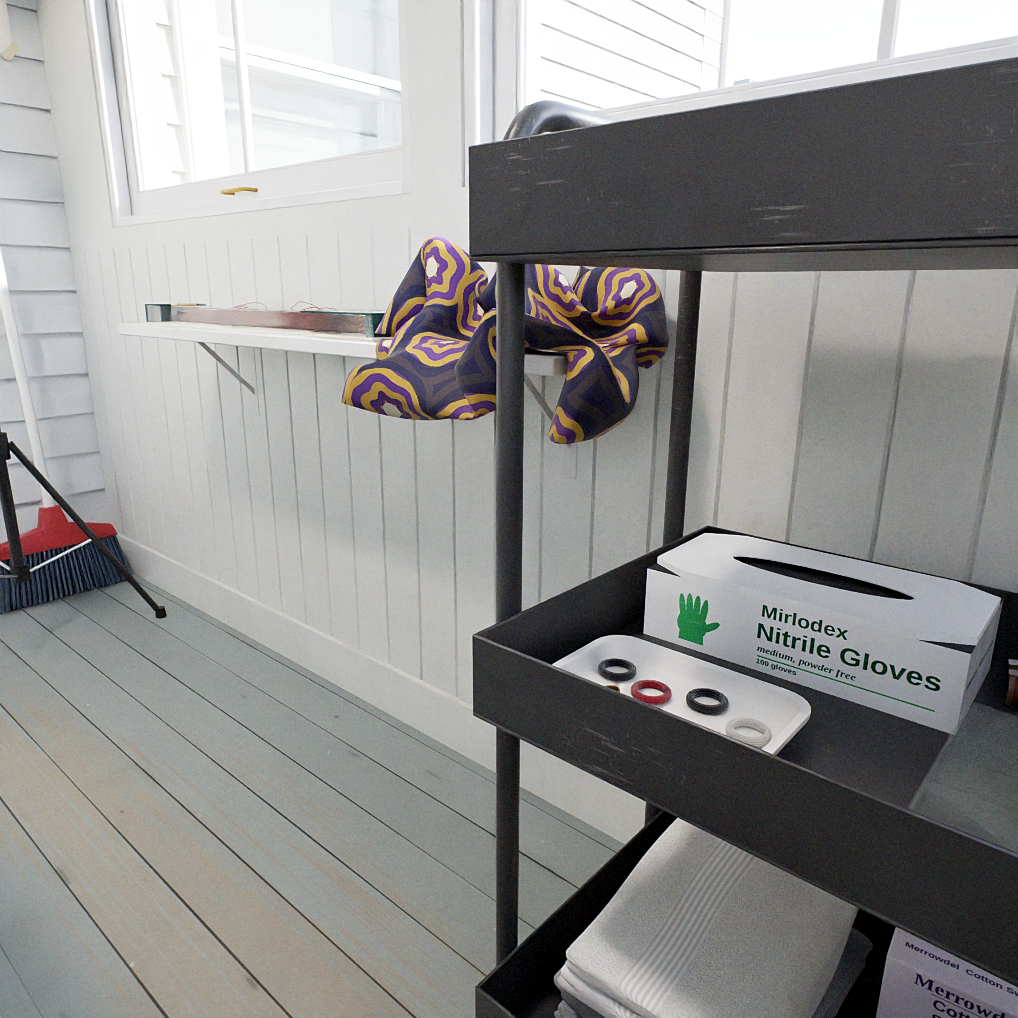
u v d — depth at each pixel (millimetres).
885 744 500
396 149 1132
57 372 1903
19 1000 801
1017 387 640
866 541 748
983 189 279
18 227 1787
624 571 653
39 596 1793
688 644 633
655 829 801
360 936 882
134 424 1831
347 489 1307
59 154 1811
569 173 394
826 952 602
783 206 327
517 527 537
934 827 338
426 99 1014
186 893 944
